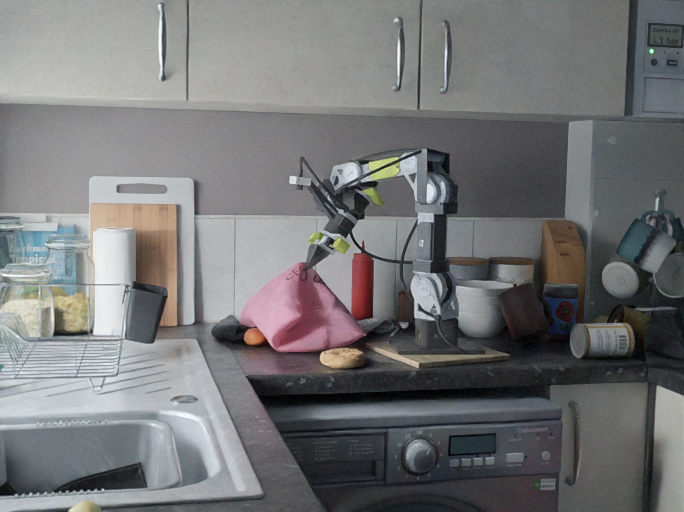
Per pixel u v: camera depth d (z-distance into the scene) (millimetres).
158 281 2205
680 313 2452
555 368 1863
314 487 1694
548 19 2085
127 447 1430
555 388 1888
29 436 1397
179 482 1171
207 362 1826
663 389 1893
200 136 2247
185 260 2239
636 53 2165
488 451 1765
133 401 1528
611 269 2236
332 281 2350
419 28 2039
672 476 1863
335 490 1710
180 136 2236
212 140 2255
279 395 1840
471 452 1757
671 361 1878
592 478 1928
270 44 1947
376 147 2351
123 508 1047
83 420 1430
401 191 2377
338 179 2050
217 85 1930
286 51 1956
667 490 1880
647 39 2166
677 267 2241
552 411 1793
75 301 2084
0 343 1851
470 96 2060
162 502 1061
